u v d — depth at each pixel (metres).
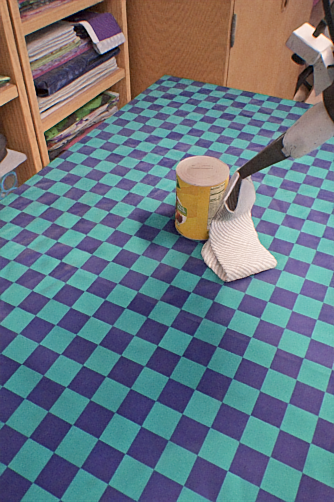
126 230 0.701
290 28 1.582
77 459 0.446
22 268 0.641
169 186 0.787
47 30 0.975
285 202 0.751
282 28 1.410
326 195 0.765
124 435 0.463
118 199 0.760
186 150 0.876
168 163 0.842
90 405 0.487
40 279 0.625
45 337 0.553
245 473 0.435
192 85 1.099
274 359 0.528
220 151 0.872
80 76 1.049
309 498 0.418
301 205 0.745
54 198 0.764
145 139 0.908
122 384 0.506
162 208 0.741
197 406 0.486
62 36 0.976
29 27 0.857
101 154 0.867
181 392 0.498
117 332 0.558
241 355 0.533
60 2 0.923
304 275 0.628
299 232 0.695
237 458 0.445
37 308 0.587
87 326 0.565
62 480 0.431
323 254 0.659
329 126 0.466
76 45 1.024
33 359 0.530
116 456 0.447
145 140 0.905
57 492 0.423
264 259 0.629
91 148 0.883
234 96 1.052
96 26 1.054
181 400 0.491
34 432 0.466
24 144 0.973
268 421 0.473
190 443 0.456
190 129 0.937
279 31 1.394
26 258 0.656
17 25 0.825
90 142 0.901
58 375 0.515
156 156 0.860
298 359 0.528
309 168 0.826
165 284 0.617
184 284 0.617
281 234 0.692
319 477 0.432
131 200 0.758
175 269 0.638
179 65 1.171
